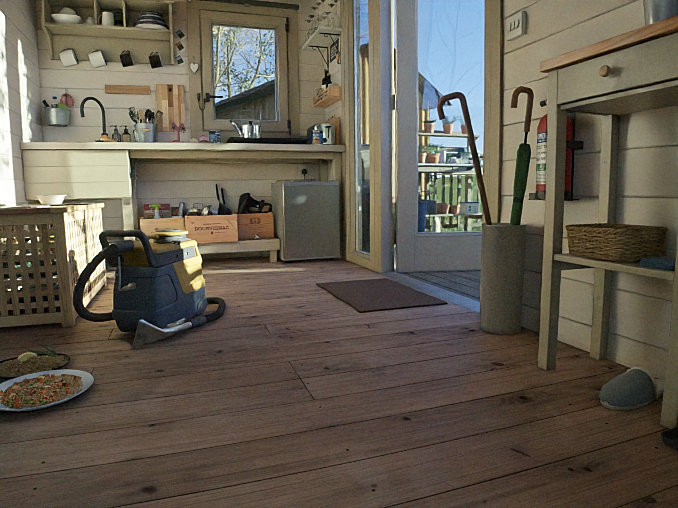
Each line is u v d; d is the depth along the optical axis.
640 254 1.136
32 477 0.856
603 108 1.240
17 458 0.920
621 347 1.386
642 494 0.781
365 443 0.985
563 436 0.989
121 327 1.737
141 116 3.512
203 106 3.723
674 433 0.954
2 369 1.354
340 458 0.930
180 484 0.845
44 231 1.819
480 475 0.860
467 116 1.606
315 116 4.040
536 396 1.191
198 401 1.197
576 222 1.530
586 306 1.508
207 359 1.506
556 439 0.978
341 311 2.103
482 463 0.900
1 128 2.561
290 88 3.924
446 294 2.384
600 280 1.408
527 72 1.704
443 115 1.655
